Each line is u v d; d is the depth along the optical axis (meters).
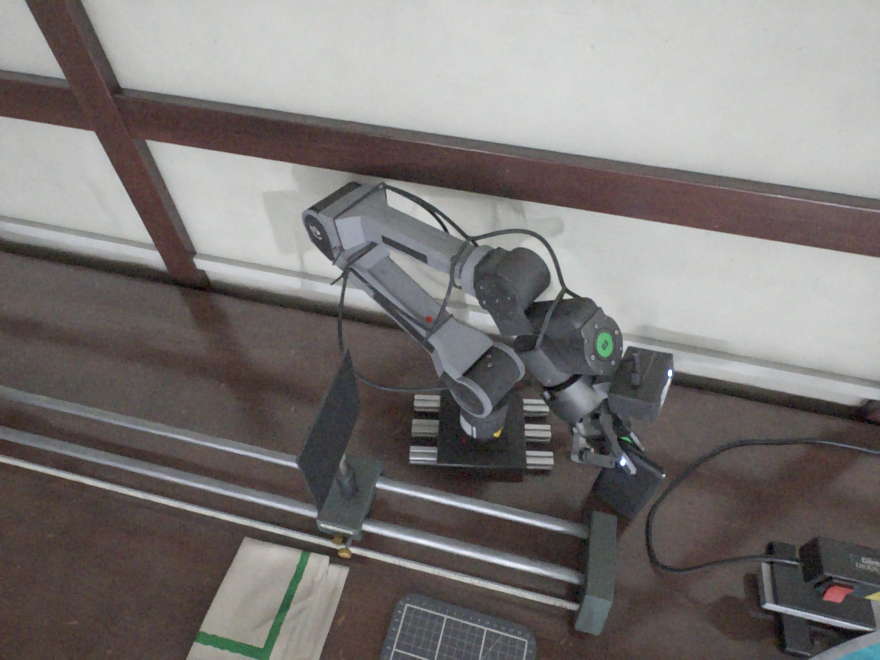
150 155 0.824
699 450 0.820
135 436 0.821
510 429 0.808
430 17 0.583
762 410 0.865
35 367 0.896
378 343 0.937
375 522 0.680
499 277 0.535
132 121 0.760
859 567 0.577
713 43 0.539
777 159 0.611
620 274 0.790
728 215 0.653
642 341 0.871
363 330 0.955
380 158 0.709
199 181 0.848
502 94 0.629
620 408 0.547
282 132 0.714
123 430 0.826
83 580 0.694
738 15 0.516
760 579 0.687
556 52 0.580
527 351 0.570
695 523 0.751
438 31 0.592
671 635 0.665
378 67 0.639
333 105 0.691
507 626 0.666
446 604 0.680
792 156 0.604
